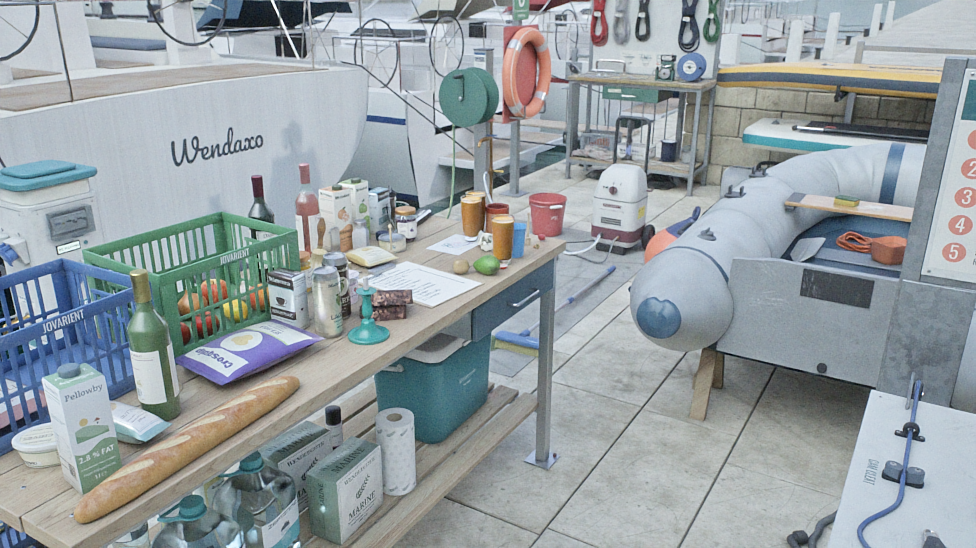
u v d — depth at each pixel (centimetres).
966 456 141.3
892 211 345.1
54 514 125.3
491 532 248.8
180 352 174.0
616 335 387.1
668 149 663.1
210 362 164.7
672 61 623.6
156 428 143.3
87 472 129.6
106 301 153.8
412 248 250.2
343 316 196.2
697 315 268.4
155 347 145.8
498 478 275.7
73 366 127.8
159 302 168.1
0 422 143.1
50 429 140.0
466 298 210.9
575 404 324.0
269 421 151.9
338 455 210.6
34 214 281.8
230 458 143.7
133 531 184.3
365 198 252.7
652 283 276.0
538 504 262.0
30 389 143.2
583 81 656.6
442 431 250.8
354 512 209.0
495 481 274.0
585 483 273.1
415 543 243.8
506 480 274.6
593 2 671.3
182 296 206.6
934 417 153.9
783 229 351.1
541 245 253.3
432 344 242.1
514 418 266.3
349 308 197.2
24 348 140.8
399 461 222.4
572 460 286.1
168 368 149.0
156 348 145.9
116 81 597.2
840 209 348.9
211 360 165.0
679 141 687.5
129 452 141.8
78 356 176.1
